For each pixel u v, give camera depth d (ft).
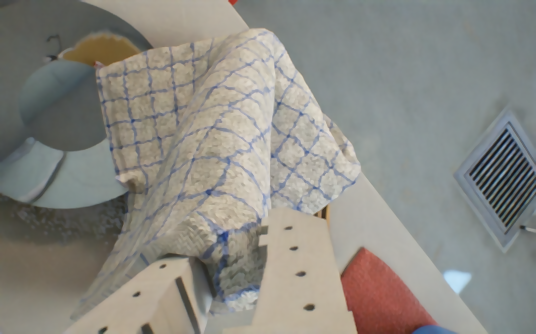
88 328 0.234
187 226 0.300
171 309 0.262
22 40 0.869
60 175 0.898
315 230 0.292
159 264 0.293
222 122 0.494
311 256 0.258
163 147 0.926
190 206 0.372
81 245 0.935
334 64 4.536
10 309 0.883
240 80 0.608
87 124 0.934
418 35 4.968
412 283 1.286
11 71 0.870
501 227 5.491
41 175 0.882
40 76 0.899
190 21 1.027
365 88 4.687
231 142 0.448
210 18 1.046
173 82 0.936
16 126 0.878
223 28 1.059
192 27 1.029
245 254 0.313
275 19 4.273
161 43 1.001
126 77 0.912
